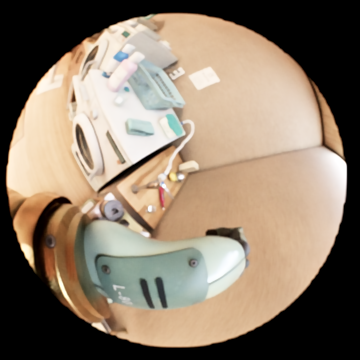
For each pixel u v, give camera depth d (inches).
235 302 2.97
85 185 30.39
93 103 8.73
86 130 11.41
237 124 21.83
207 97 20.56
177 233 17.49
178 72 16.94
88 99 8.17
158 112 19.28
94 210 11.28
